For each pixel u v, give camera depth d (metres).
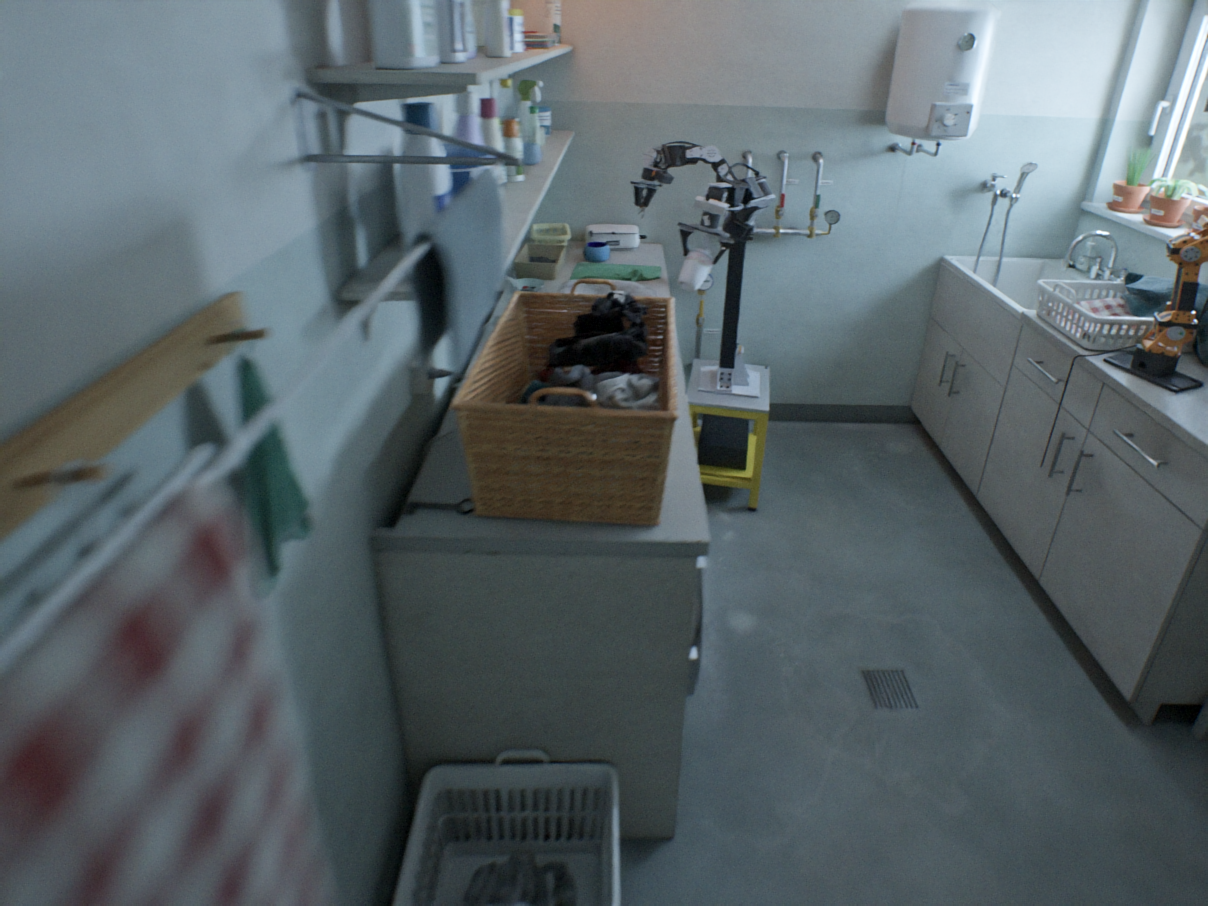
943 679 2.034
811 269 3.082
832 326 3.189
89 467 0.517
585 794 1.548
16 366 0.511
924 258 3.065
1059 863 1.586
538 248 2.738
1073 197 2.962
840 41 2.716
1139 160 2.733
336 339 0.418
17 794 0.184
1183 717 1.940
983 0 2.388
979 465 2.691
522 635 1.360
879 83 2.778
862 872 1.557
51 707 0.199
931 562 2.491
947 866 1.573
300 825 0.349
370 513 1.269
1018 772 1.780
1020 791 1.735
